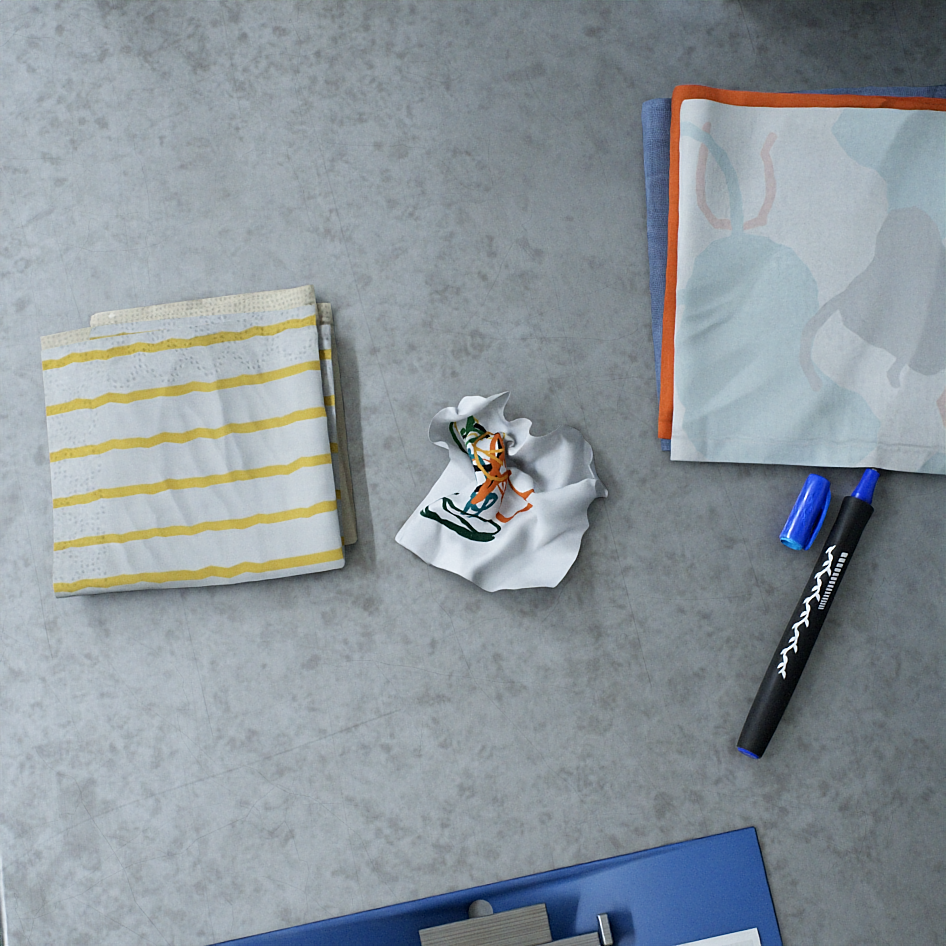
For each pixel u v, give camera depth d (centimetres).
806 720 75.1
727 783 74.5
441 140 80.5
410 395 78.0
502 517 76.7
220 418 76.8
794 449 76.8
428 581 76.2
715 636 75.8
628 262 79.4
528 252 79.4
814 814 74.3
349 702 75.1
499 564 75.9
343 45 81.5
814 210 78.6
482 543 76.1
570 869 73.4
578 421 77.8
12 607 75.8
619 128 80.7
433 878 73.6
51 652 75.4
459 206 79.9
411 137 80.6
